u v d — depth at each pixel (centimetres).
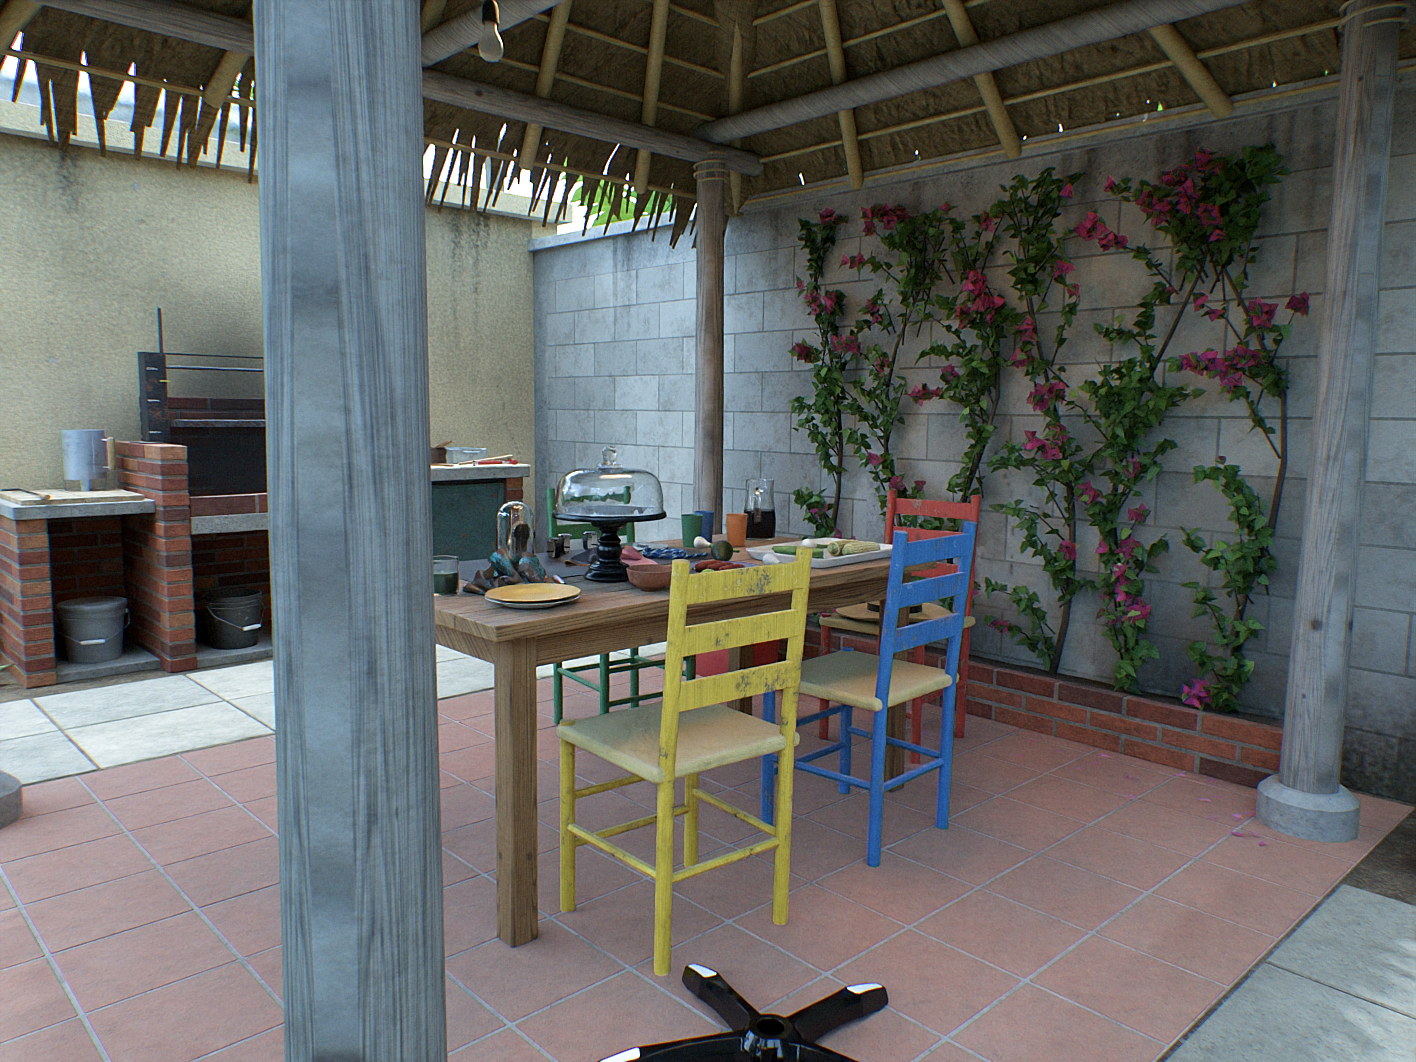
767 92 448.8
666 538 576.2
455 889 256.0
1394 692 324.1
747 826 296.1
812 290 465.3
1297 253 335.3
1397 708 323.8
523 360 655.2
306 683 88.0
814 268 476.5
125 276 497.8
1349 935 239.6
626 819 300.2
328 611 87.1
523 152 423.1
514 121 415.2
